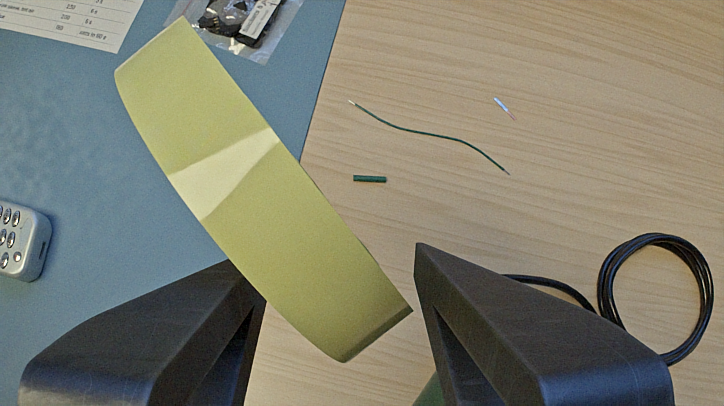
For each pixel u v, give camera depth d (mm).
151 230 367
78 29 401
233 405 112
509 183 377
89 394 69
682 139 386
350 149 382
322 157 380
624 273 364
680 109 391
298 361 351
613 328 86
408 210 373
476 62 397
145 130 108
